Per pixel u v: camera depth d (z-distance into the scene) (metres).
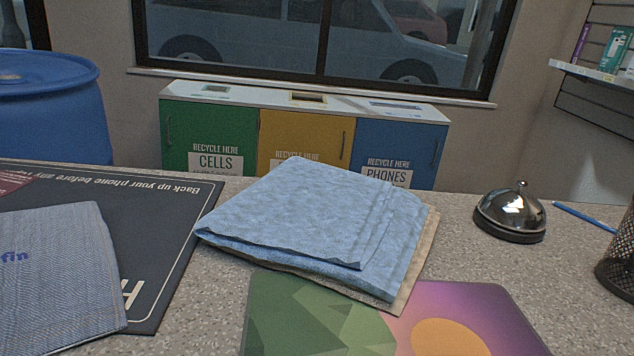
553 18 1.865
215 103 1.638
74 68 1.077
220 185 0.510
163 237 0.396
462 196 0.568
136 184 0.488
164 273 0.348
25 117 0.901
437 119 1.731
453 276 0.395
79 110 1.012
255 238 0.365
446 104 2.022
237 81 1.902
